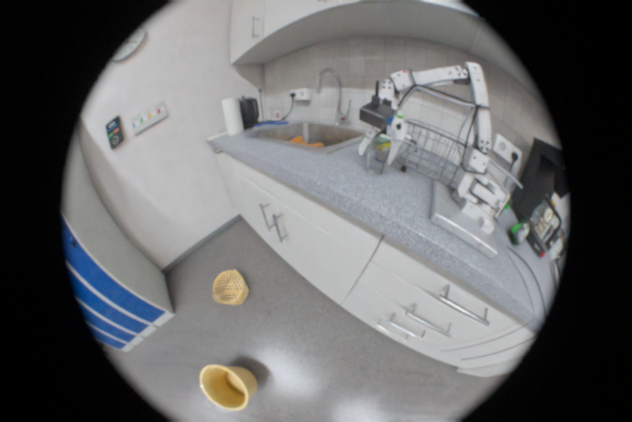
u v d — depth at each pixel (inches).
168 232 33.41
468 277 5.00
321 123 30.14
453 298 7.68
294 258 30.66
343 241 14.95
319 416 9.40
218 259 42.85
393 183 10.57
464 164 6.34
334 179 10.81
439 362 14.51
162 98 15.61
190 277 35.95
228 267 41.01
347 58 18.86
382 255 11.95
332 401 13.22
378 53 14.75
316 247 20.10
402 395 10.59
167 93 15.96
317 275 26.68
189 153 31.13
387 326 19.28
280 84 33.30
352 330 28.16
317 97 29.56
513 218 6.75
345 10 6.04
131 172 16.88
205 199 42.12
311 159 13.70
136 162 17.43
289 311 32.40
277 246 35.30
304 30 12.65
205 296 32.29
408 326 14.75
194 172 35.12
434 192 9.05
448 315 8.58
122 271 11.31
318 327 29.26
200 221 43.36
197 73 19.10
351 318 30.65
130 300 10.68
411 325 14.10
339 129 27.35
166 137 22.82
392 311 15.57
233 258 43.72
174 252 37.03
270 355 22.91
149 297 17.49
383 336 25.74
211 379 10.88
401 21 5.28
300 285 38.14
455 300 7.54
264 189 22.08
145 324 13.46
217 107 30.66
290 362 21.95
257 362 20.89
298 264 31.20
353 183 10.41
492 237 4.96
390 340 24.50
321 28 11.97
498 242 5.20
